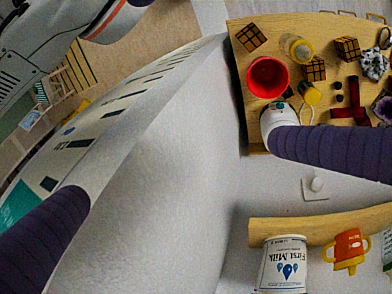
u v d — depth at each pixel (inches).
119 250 3.03
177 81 7.37
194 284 6.58
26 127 52.78
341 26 9.20
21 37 2.41
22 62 3.18
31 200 3.36
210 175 9.42
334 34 10.24
